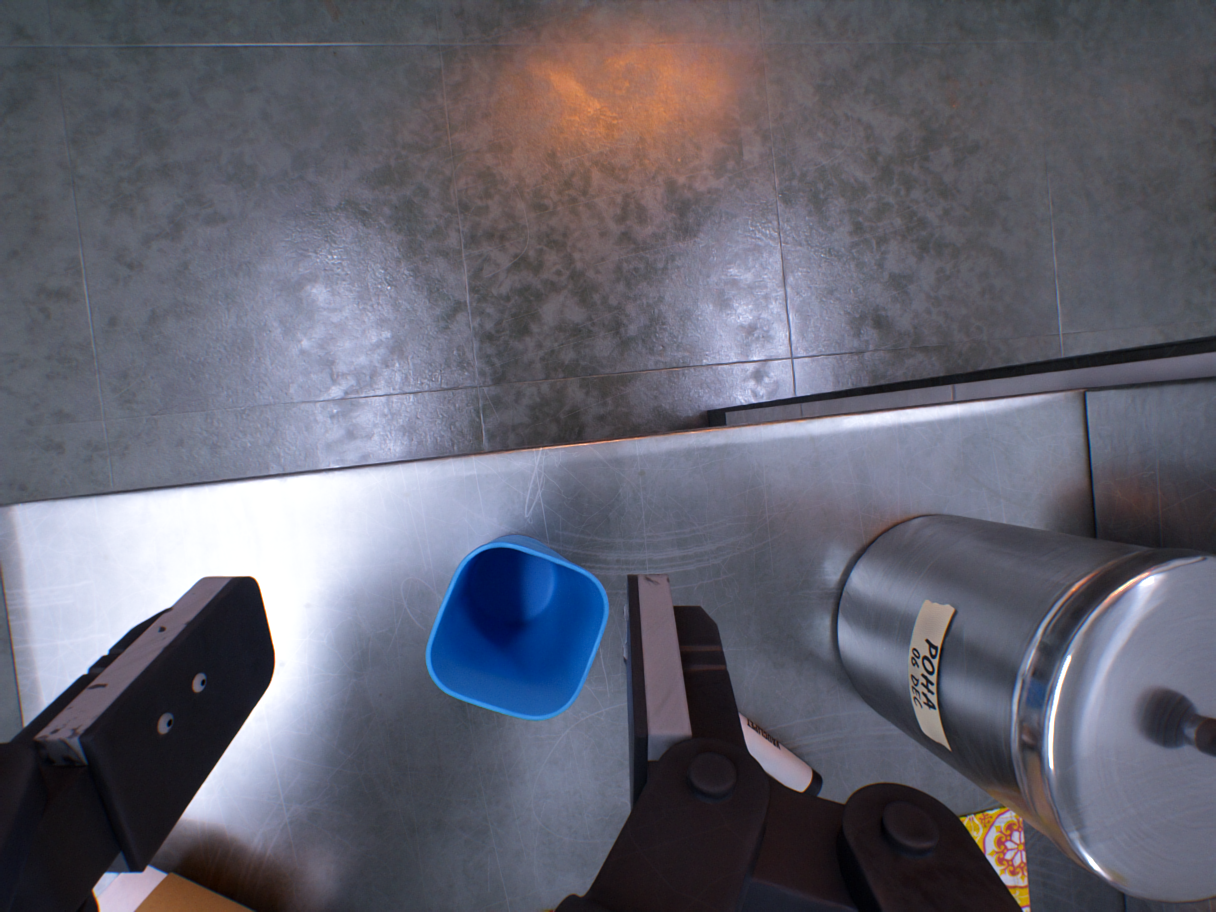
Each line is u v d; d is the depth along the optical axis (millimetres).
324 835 347
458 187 1183
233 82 1117
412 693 353
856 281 1319
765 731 388
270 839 343
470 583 352
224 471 1126
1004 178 1372
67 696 88
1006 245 1376
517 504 361
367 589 348
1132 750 242
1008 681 260
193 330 1113
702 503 379
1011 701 255
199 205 1111
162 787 88
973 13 1353
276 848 343
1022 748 249
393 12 1159
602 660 371
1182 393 360
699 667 94
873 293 1326
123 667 87
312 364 1147
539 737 366
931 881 60
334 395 1154
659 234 1248
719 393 1275
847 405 760
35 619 322
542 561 361
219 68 1113
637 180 1239
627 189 1236
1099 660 240
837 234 1310
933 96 1341
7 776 70
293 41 1132
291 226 1137
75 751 77
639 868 61
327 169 1145
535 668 305
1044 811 247
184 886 314
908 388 643
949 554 332
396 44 1161
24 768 71
